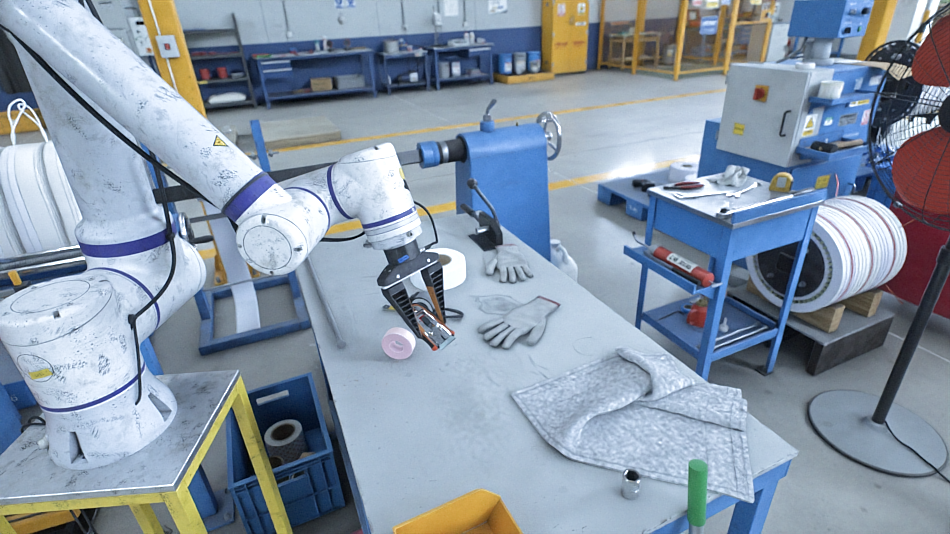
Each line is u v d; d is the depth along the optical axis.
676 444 0.857
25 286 1.120
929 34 1.469
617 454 0.843
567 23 10.712
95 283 0.847
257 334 2.549
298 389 1.898
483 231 1.599
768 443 0.857
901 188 1.559
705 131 3.106
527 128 2.134
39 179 1.449
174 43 2.549
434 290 0.955
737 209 1.735
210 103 8.651
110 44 0.671
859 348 2.253
